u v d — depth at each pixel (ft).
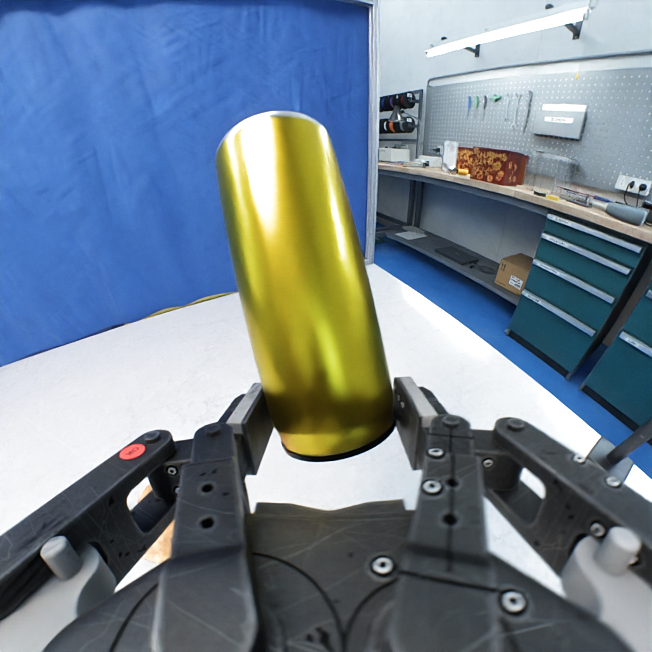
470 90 5.539
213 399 1.345
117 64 1.038
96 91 1.073
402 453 1.080
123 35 0.968
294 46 1.358
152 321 1.959
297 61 1.427
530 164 5.077
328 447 0.295
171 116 1.358
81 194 1.323
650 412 2.756
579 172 4.156
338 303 0.288
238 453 0.252
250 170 0.274
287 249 0.277
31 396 1.301
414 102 7.159
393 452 1.088
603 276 3.110
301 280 0.279
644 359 2.767
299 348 0.284
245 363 1.560
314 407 0.288
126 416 1.233
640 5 2.170
